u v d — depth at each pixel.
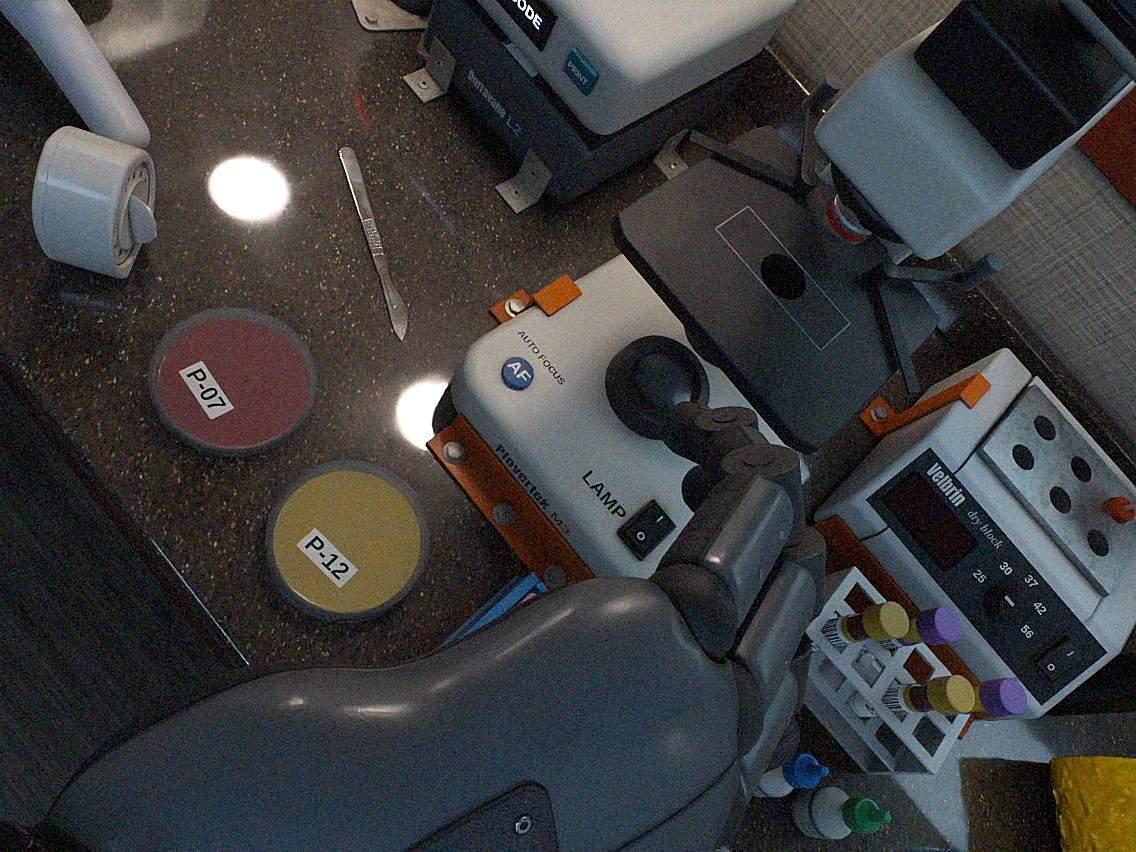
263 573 0.459
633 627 0.130
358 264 0.550
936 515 0.554
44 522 1.232
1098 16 0.257
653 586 0.139
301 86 0.585
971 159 0.278
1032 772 0.590
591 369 0.521
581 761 0.122
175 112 0.543
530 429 0.491
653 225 0.389
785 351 0.389
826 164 0.712
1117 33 0.254
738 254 0.401
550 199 0.627
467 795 0.114
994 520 0.552
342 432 0.504
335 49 0.608
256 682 0.113
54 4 0.468
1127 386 0.654
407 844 0.109
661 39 0.513
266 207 0.541
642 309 0.553
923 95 0.280
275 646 0.448
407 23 0.637
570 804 0.122
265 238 0.533
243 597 0.451
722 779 0.142
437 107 0.621
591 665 0.125
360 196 0.566
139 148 0.456
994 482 0.561
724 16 0.544
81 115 0.496
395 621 0.475
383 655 0.466
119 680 1.193
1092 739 0.620
